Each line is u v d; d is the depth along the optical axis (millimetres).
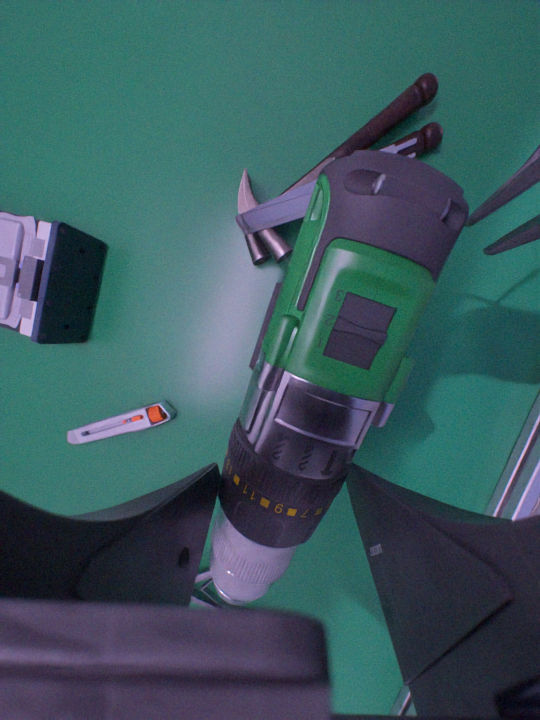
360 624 390
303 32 337
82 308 378
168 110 364
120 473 414
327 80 338
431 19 320
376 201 79
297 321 93
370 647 391
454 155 329
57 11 370
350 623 391
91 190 384
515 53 313
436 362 350
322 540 386
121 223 383
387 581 88
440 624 60
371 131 302
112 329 397
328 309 85
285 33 340
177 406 395
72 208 390
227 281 373
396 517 80
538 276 329
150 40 359
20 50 380
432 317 346
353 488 121
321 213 90
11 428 430
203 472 114
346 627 393
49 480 430
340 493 378
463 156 328
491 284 336
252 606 407
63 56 374
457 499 361
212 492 124
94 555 51
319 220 90
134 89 366
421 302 85
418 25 322
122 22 361
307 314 88
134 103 368
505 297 335
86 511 427
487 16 313
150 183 374
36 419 424
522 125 318
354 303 85
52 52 375
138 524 64
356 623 390
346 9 330
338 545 384
